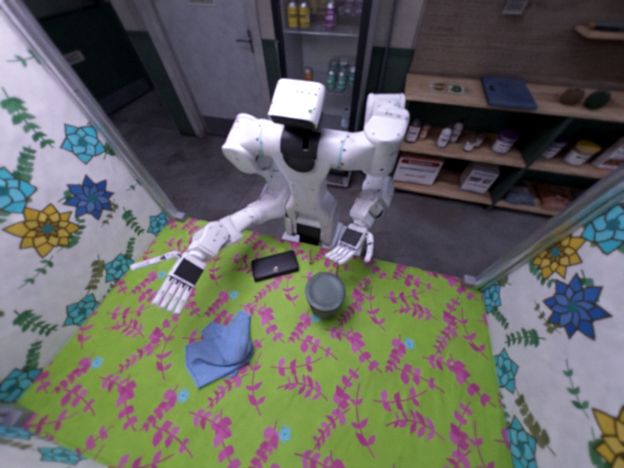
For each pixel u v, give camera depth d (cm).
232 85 235.5
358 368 73.5
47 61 58.8
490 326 79.6
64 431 65.3
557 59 148.0
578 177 203.5
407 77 171.0
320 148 61.6
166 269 96.2
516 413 62.1
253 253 100.4
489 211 206.7
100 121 72.2
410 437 63.4
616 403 41.8
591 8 128.8
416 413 66.5
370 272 94.0
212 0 184.4
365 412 66.8
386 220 202.1
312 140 61.3
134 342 79.2
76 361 75.9
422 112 196.9
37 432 65.2
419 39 158.6
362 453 61.6
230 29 197.0
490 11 139.8
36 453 56.6
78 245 76.8
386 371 72.9
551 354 55.9
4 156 57.2
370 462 60.5
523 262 69.8
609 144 178.5
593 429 44.4
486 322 81.5
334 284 77.0
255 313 84.6
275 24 135.2
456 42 154.7
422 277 92.3
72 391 71.0
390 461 60.6
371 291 89.1
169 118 319.4
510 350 68.7
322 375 72.5
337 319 82.9
